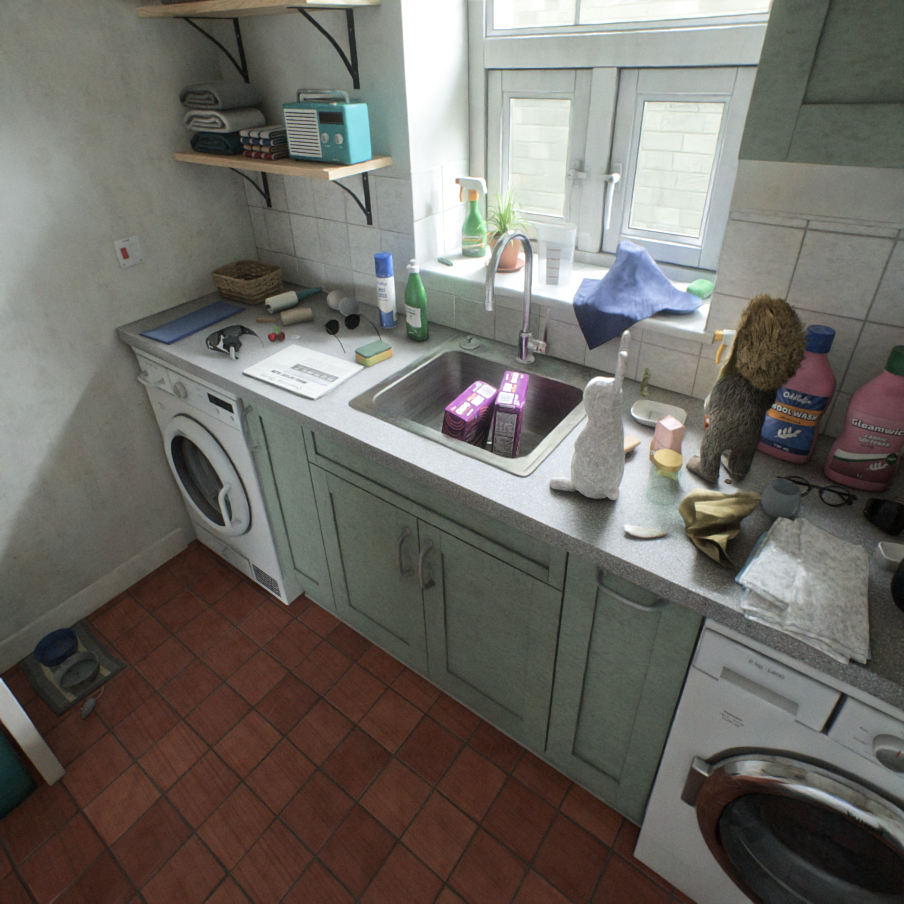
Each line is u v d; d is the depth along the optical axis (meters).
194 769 1.666
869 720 0.867
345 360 1.672
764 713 0.987
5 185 1.593
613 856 1.454
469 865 1.449
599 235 1.722
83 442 1.958
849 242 1.115
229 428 1.778
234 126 1.765
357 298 2.053
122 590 2.226
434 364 1.671
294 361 1.660
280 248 2.195
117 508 2.128
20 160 1.604
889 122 0.769
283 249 2.187
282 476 1.755
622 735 1.293
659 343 1.440
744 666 0.965
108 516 2.108
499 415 1.377
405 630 1.702
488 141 1.823
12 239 1.639
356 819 1.544
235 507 1.907
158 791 1.621
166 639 2.043
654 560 0.999
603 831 1.501
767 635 0.890
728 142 1.430
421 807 1.565
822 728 0.942
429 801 1.575
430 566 1.457
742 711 1.015
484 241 1.843
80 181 1.731
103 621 2.116
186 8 1.578
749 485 1.155
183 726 1.774
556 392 1.548
